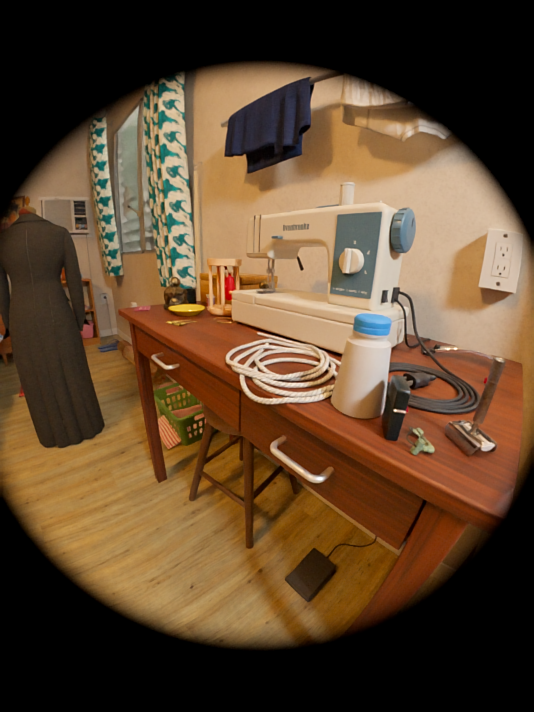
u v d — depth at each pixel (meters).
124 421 1.472
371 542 0.837
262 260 0.989
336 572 0.742
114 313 3.074
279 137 0.690
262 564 0.769
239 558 0.786
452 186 0.492
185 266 1.310
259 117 0.714
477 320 0.523
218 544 0.829
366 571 0.739
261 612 0.629
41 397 1.115
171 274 1.338
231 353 0.447
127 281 2.404
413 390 0.343
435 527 0.216
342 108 0.548
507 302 0.470
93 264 2.758
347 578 0.721
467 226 0.494
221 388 0.473
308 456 0.337
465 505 0.172
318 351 0.445
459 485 0.186
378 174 0.606
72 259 1.078
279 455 0.329
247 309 0.619
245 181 0.962
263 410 0.390
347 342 0.277
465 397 0.313
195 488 0.969
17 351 1.027
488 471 0.196
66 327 1.120
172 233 1.225
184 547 0.810
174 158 1.107
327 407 0.298
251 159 0.820
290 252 0.619
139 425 1.445
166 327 0.617
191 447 1.296
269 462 1.217
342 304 0.471
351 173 0.657
